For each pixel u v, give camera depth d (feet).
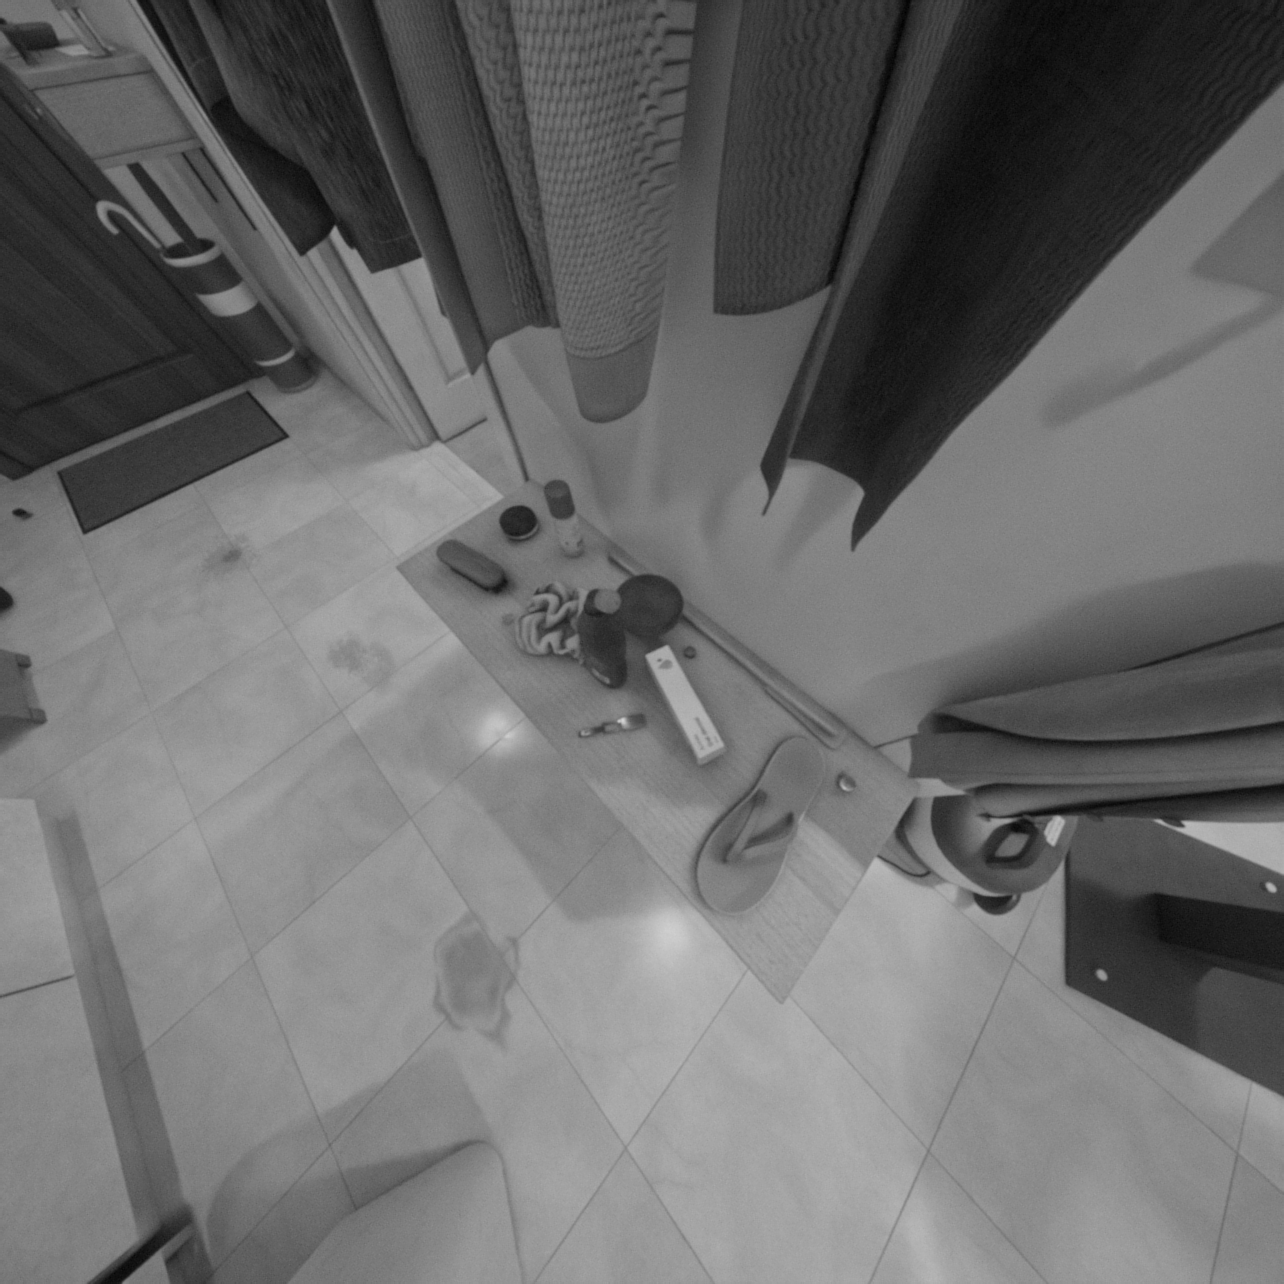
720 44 0.672
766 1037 2.438
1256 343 0.503
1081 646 0.892
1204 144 0.334
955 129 0.539
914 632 1.208
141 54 2.672
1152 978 2.506
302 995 2.568
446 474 4.858
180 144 2.961
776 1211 2.117
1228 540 0.630
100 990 2.592
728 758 1.789
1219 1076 2.326
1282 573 0.612
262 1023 2.508
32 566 4.287
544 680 1.981
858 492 1.035
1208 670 0.632
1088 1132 2.231
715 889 1.516
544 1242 2.082
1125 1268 2.012
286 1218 2.135
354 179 0.946
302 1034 2.480
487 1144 2.244
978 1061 2.373
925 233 0.633
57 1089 2.061
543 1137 2.258
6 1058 2.007
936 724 1.257
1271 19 0.292
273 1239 2.102
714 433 1.258
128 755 3.314
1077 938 2.607
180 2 0.818
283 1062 2.422
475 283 0.828
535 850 2.935
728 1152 2.219
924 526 0.969
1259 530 0.601
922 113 0.516
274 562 4.256
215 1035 2.485
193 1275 2.051
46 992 2.271
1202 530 0.643
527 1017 2.500
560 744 1.831
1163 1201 2.111
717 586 1.878
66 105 2.599
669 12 0.548
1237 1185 2.133
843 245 0.477
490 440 5.146
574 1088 2.348
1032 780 0.868
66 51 2.763
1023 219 0.505
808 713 1.831
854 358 0.825
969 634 1.076
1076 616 0.859
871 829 1.645
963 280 0.611
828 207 0.445
